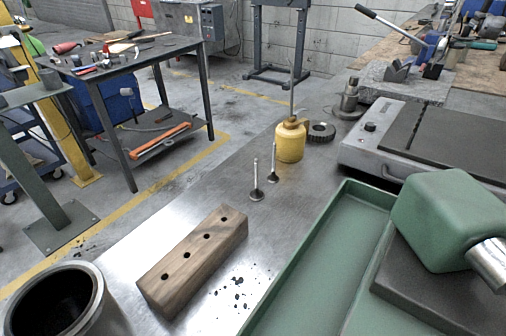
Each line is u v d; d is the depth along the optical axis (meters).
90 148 2.301
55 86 1.343
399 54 1.378
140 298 0.441
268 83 3.437
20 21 1.751
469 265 0.317
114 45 1.842
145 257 0.500
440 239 0.300
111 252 0.511
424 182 0.327
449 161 0.556
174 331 0.401
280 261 0.486
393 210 0.379
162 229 0.550
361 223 0.508
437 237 0.304
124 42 1.917
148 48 1.768
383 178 0.627
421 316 0.309
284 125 0.667
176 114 2.405
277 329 0.371
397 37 1.629
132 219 1.742
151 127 2.239
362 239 0.480
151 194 1.918
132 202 1.861
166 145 1.994
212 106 2.974
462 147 0.592
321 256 0.456
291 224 0.551
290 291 0.411
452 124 0.668
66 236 1.639
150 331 0.402
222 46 3.572
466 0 1.888
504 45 1.445
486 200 0.301
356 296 0.343
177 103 3.058
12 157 1.336
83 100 2.161
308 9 3.173
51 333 0.340
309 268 0.440
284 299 0.402
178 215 0.578
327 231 0.496
